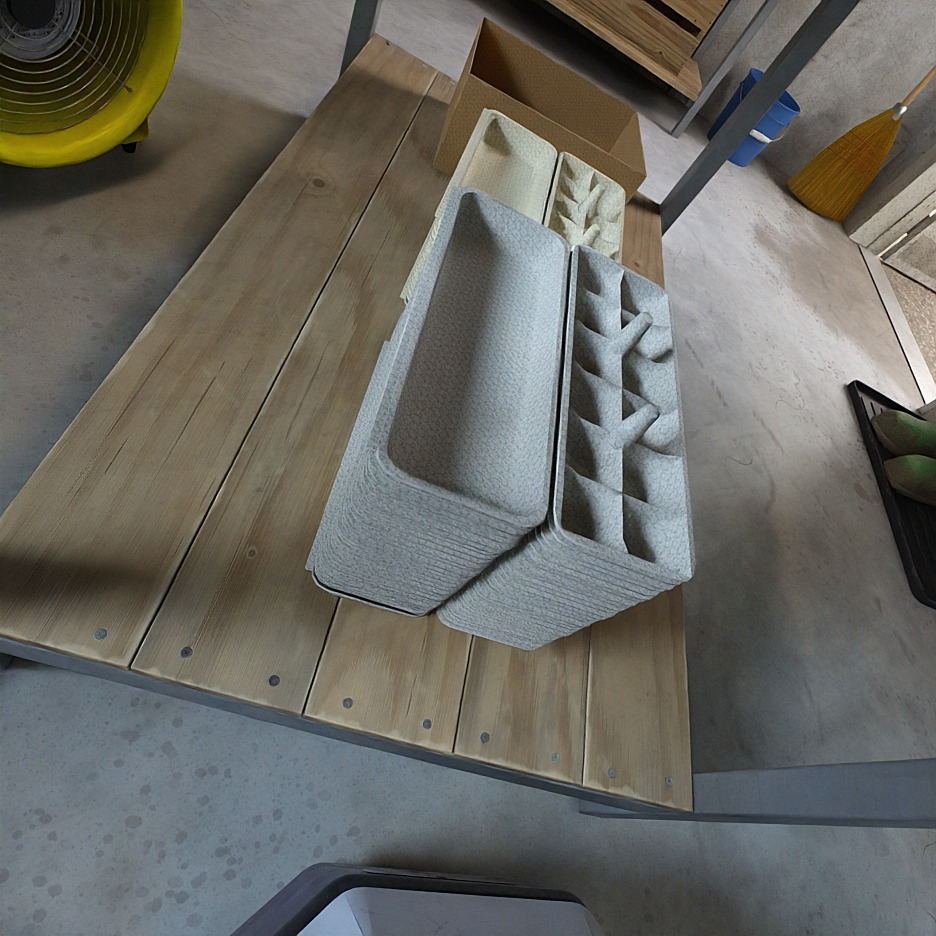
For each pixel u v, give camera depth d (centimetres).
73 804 48.2
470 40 162.3
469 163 62.2
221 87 103.6
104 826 48.4
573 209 68.7
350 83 86.0
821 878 77.1
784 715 88.7
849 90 208.9
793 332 160.7
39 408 62.8
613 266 48.3
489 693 48.6
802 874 76.1
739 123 96.8
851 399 155.6
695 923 66.6
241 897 50.1
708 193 184.9
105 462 44.0
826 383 154.0
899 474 137.2
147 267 77.9
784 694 90.9
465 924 38.2
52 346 66.8
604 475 37.7
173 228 83.1
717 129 208.5
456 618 44.6
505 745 47.0
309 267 63.6
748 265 170.1
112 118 75.2
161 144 90.2
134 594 40.5
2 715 49.0
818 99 212.9
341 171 74.5
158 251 80.0
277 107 107.9
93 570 40.1
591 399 41.4
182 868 49.3
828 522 121.0
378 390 46.7
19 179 75.8
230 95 103.6
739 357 139.2
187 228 84.2
